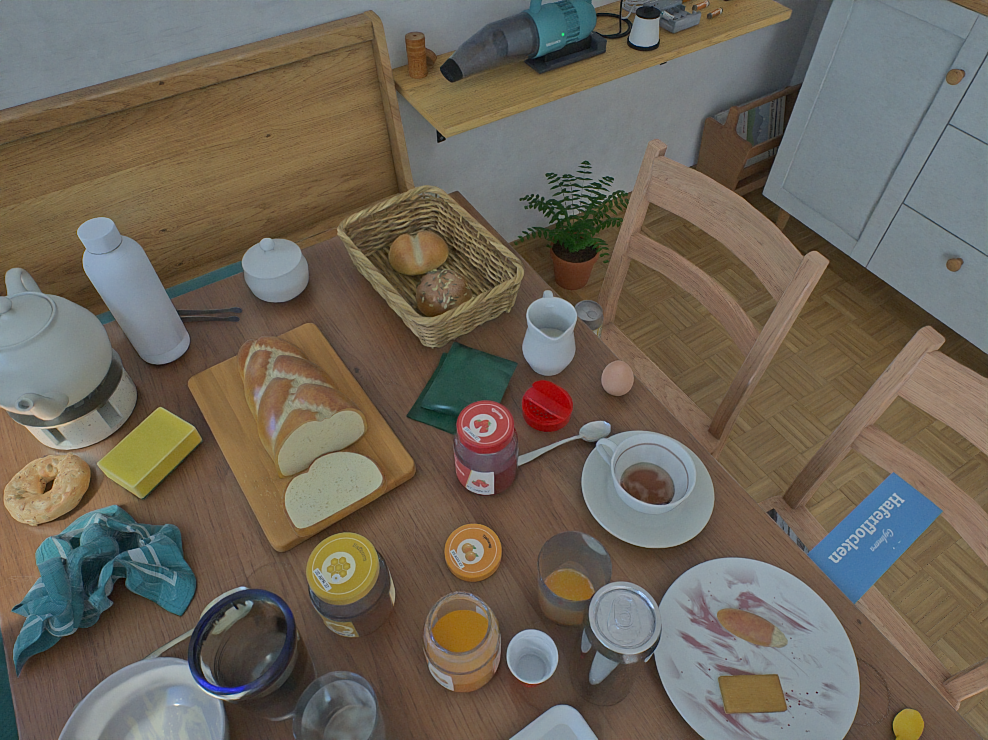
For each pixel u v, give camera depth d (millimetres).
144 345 913
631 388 924
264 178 1477
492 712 674
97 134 1257
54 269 1360
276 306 1025
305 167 1512
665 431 881
